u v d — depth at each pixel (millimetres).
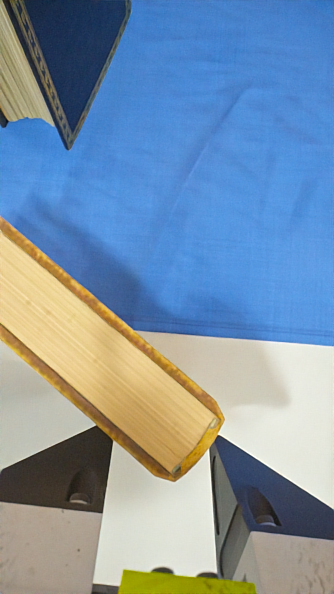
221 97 349
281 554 112
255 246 329
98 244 328
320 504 138
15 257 145
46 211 332
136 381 140
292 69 354
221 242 330
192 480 303
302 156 342
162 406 139
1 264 145
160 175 338
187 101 348
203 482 303
